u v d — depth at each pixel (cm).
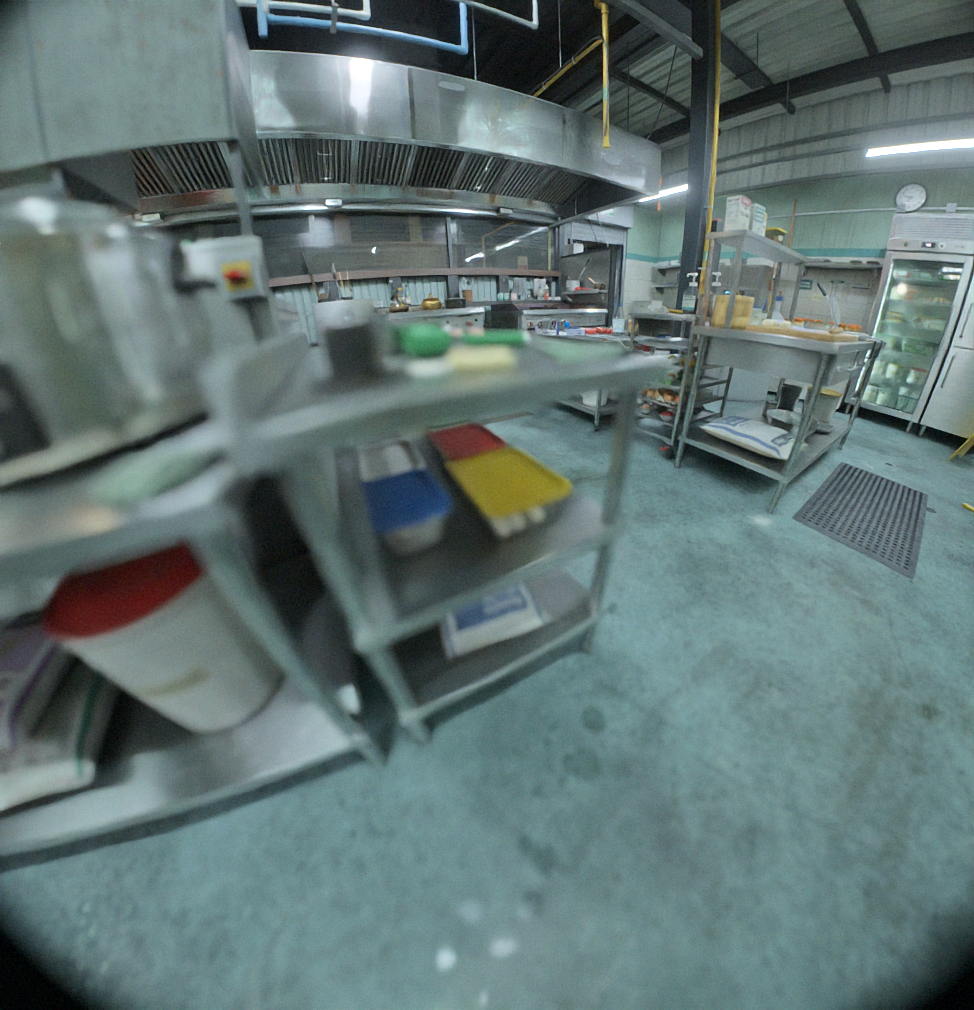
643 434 238.4
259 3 60.2
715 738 63.5
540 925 37.2
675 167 410.4
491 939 35.5
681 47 138.3
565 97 301.8
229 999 22.3
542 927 36.9
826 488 156.5
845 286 283.4
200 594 43.3
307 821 50.7
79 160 45.7
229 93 50.4
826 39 151.4
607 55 120.5
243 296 64.6
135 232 29.2
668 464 193.0
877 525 123.7
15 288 19.4
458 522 69.0
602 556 70.1
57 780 30.7
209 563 29.5
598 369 42.5
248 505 88.8
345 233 489.3
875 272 246.0
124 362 31.0
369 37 172.7
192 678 43.3
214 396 22.9
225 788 41.9
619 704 74.3
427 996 27.8
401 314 262.2
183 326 39.2
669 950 31.6
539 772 61.6
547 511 71.5
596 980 29.3
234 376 24.2
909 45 125.0
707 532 133.5
